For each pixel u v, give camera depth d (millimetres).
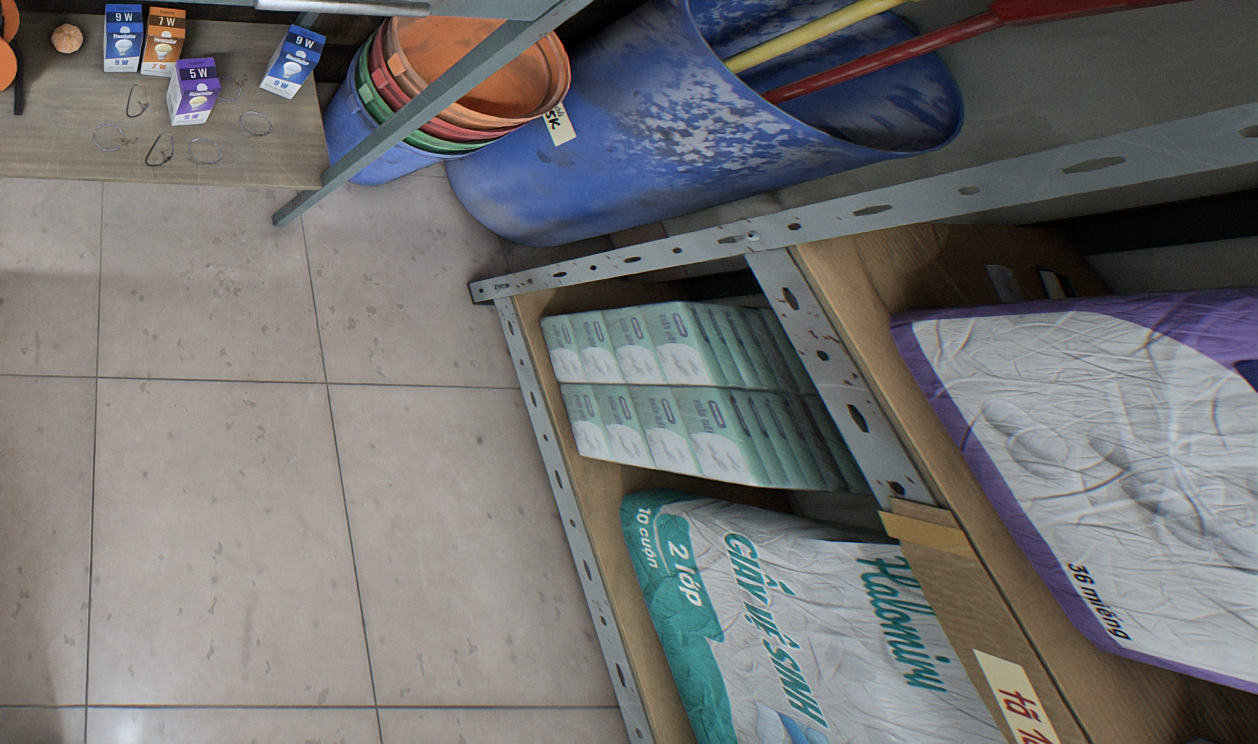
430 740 719
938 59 659
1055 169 402
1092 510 403
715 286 894
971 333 464
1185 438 370
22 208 1042
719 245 614
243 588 784
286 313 975
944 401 475
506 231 1039
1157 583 377
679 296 928
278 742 710
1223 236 495
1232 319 357
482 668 757
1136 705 391
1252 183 486
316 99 914
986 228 572
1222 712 391
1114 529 394
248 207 1069
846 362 509
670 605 690
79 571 783
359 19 1006
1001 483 444
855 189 739
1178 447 371
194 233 1037
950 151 658
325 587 790
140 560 793
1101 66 562
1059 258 560
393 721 726
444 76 553
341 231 1055
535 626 782
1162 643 377
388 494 850
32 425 868
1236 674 354
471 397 925
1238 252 491
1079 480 409
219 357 933
